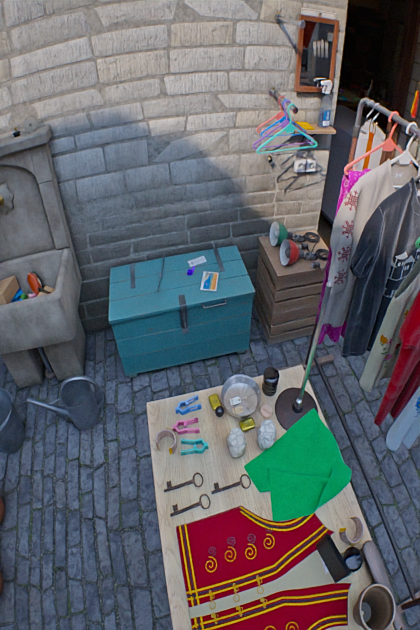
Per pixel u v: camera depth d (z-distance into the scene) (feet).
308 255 6.738
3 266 5.851
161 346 6.685
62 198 5.791
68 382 6.091
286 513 2.994
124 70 4.798
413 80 6.744
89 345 7.669
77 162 5.486
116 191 6.035
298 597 2.470
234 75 5.288
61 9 3.926
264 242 7.164
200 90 5.320
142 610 4.207
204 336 6.827
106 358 7.437
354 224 3.758
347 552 2.487
